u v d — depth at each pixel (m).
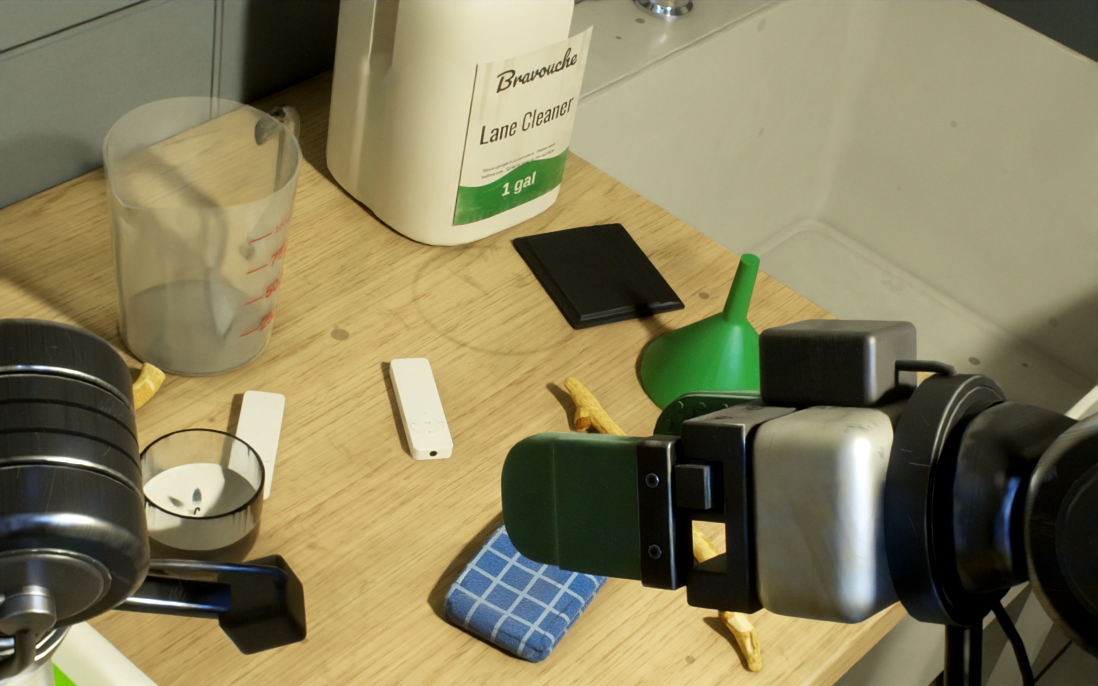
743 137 1.771
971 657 0.505
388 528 1.057
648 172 1.657
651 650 1.018
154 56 1.265
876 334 0.497
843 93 1.885
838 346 0.499
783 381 0.510
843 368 0.499
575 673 0.997
